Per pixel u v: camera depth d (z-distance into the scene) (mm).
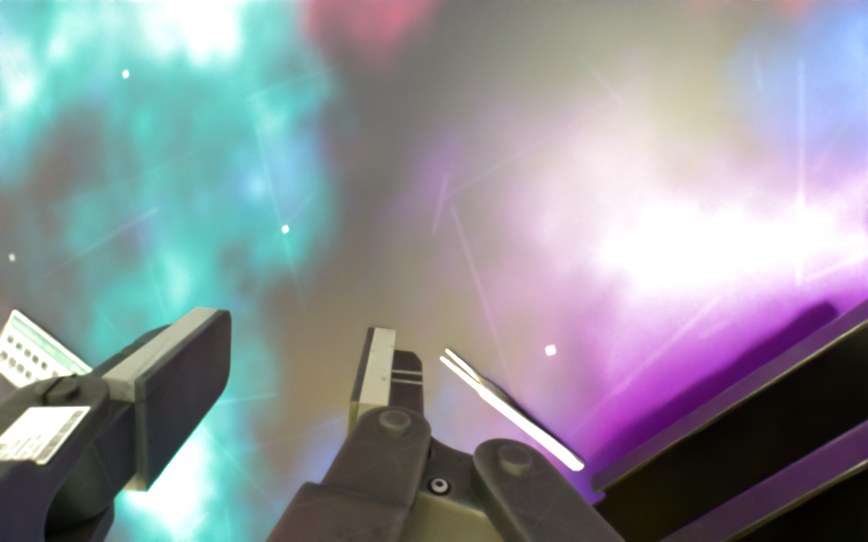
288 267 327
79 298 366
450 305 308
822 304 265
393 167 302
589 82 272
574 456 301
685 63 261
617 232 281
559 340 297
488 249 298
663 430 264
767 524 193
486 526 64
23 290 376
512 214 292
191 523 376
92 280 362
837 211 257
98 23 329
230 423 355
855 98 248
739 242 269
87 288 364
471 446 319
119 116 336
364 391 82
